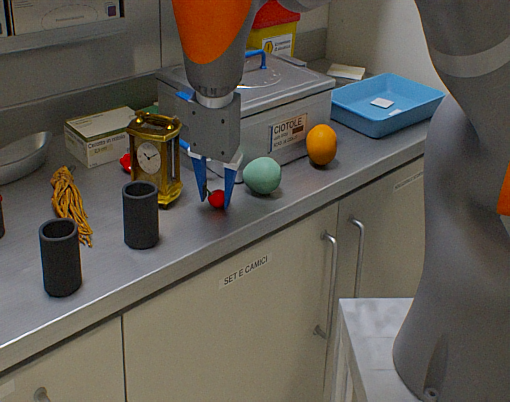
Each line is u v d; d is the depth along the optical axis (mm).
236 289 1204
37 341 909
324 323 1460
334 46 2018
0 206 1081
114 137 1341
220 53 985
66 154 1373
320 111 1401
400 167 1508
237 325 1237
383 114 1633
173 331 1116
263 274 1249
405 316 1299
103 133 1320
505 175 931
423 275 1122
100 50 1484
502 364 1067
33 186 1249
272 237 1236
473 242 1044
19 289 978
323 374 1522
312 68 1932
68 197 1142
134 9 1517
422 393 1105
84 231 1121
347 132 1533
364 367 1171
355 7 1923
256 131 1280
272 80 1374
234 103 1077
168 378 1141
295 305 1357
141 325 1058
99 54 1485
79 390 1004
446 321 1070
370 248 1510
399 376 1156
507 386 1077
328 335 1409
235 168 1126
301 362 1438
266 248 1233
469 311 1045
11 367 916
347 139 1499
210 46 974
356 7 1920
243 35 993
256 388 1343
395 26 1831
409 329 1148
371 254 1521
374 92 1738
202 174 1175
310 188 1287
